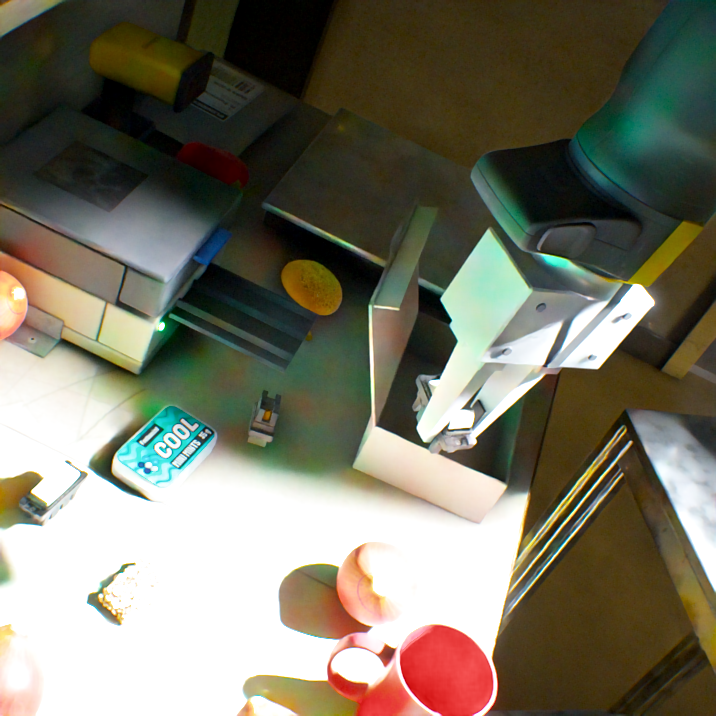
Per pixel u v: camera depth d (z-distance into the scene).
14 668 0.674
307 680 0.819
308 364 1.088
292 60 2.650
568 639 2.102
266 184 1.307
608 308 0.597
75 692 0.749
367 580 0.825
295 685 0.812
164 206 0.978
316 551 0.913
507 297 0.580
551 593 2.176
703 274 2.717
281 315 1.033
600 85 2.509
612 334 0.631
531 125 2.622
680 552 1.078
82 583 0.814
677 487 1.116
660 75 0.508
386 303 0.886
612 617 2.185
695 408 2.841
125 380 0.984
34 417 0.916
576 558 2.274
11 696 0.667
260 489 0.943
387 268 0.923
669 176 0.525
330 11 2.545
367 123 1.416
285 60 2.656
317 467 0.986
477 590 0.943
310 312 1.037
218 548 0.881
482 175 0.550
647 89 0.514
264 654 0.823
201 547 0.876
